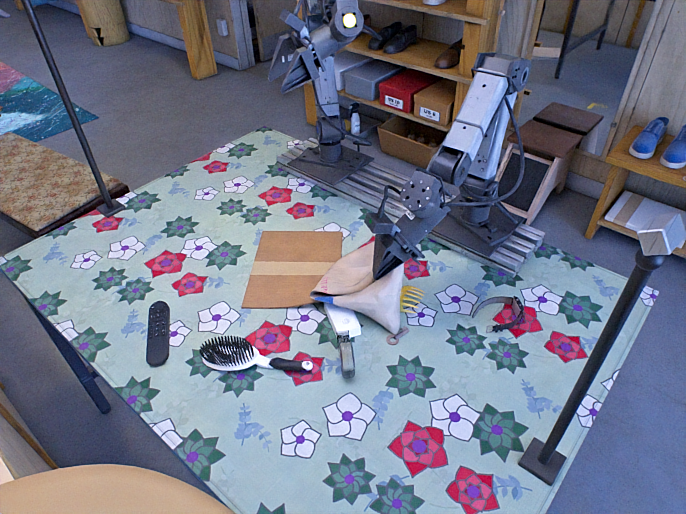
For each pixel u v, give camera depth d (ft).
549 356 3.239
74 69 13.890
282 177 4.952
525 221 8.169
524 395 3.023
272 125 10.962
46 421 5.547
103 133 10.856
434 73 8.046
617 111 7.629
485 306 3.586
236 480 2.661
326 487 2.625
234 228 4.338
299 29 3.338
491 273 3.846
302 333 3.428
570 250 7.598
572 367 3.170
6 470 1.965
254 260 3.989
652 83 7.145
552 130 8.239
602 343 1.969
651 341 6.242
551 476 2.603
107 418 5.566
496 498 2.563
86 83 13.075
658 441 5.229
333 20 3.256
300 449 2.789
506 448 2.768
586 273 3.825
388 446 2.793
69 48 15.293
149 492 0.807
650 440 5.240
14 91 12.766
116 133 10.840
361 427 2.885
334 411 2.967
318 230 4.294
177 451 2.791
